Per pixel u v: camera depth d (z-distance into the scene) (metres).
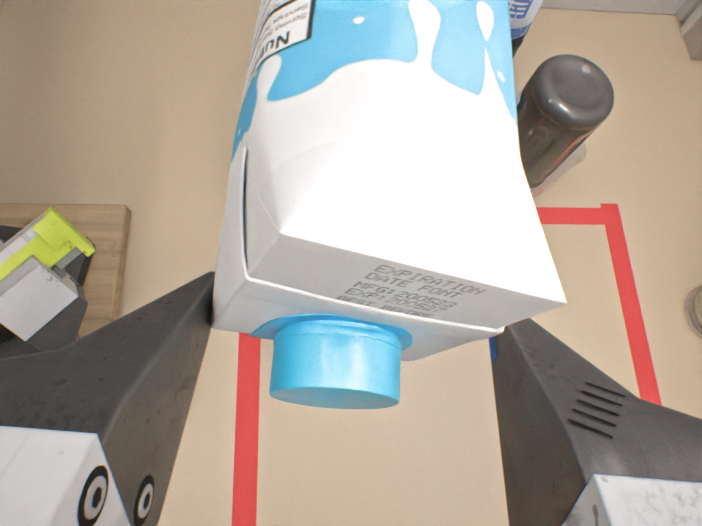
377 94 0.089
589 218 0.595
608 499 0.068
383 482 0.480
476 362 0.526
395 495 0.477
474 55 0.101
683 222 0.605
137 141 0.575
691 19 0.685
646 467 0.076
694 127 0.654
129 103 0.591
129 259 0.529
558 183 0.607
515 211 0.095
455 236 0.089
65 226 0.300
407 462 0.488
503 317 0.106
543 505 0.087
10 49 0.600
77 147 0.566
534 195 0.569
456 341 0.122
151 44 0.621
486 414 0.509
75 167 0.558
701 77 0.683
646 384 0.534
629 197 0.610
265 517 0.461
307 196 0.079
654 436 0.081
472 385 0.518
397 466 0.486
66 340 0.312
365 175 0.084
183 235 0.543
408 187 0.087
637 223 0.599
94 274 0.503
